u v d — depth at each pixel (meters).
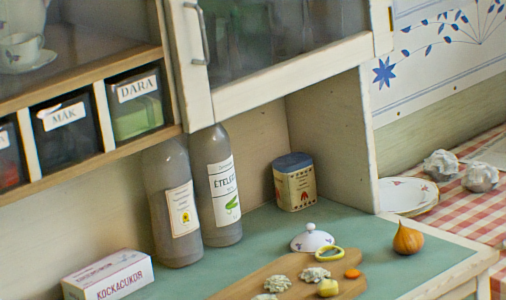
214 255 2.372
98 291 2.221
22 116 1.835
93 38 2.057
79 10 2.130
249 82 2.066
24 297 2.250
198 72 1.996
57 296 2.296
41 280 2.266
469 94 2.946
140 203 2.371
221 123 2.455
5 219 2.192
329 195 2.531
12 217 2.200
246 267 2.310
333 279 2.185
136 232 2.380
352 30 2.316
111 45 2.006
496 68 2.984
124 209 2.351
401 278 2.194
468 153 2.884
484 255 2.234
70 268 2.301
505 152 2.851
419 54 2.803
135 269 2.270
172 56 1.977
